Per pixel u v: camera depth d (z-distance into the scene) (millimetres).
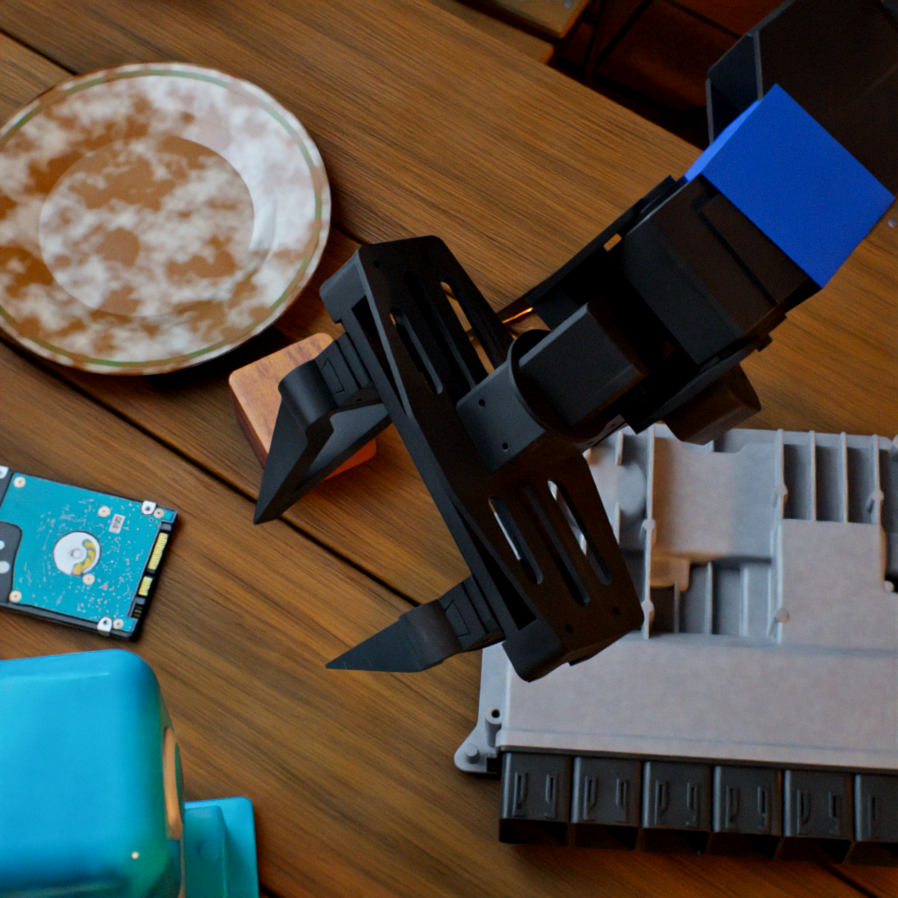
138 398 1097
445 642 711
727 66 670
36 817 818
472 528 688
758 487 1047
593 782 955
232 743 1009
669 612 1031
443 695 1020
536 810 951
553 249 1138
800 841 978
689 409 741
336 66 1196
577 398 676
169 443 1086
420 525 1062
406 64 1197
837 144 646
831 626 997
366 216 1149
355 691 1021
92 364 1086
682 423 743
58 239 1133
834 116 649
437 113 1181
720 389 738
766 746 962
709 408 740
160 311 1112
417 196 1155
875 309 1120
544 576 694
